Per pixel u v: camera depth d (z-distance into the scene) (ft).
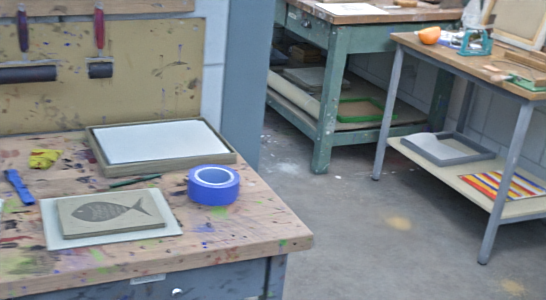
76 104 5.631
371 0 11.332
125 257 3.959
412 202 10.606
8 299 3.981
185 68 5.824
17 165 5.042
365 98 12.616
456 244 9.478
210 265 4.138
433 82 12.265
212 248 4.095
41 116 5.573
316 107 11.579
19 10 5.000
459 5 10.968
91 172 4.989
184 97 5.945
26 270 3.792
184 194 4.731
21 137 5.534
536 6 9.615
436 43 9.802
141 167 4.971
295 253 9.072
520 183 9.605
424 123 12.160
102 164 4.972
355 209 10.306
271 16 5.899
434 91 11.716
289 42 16.607
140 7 5.403
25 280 3.730
